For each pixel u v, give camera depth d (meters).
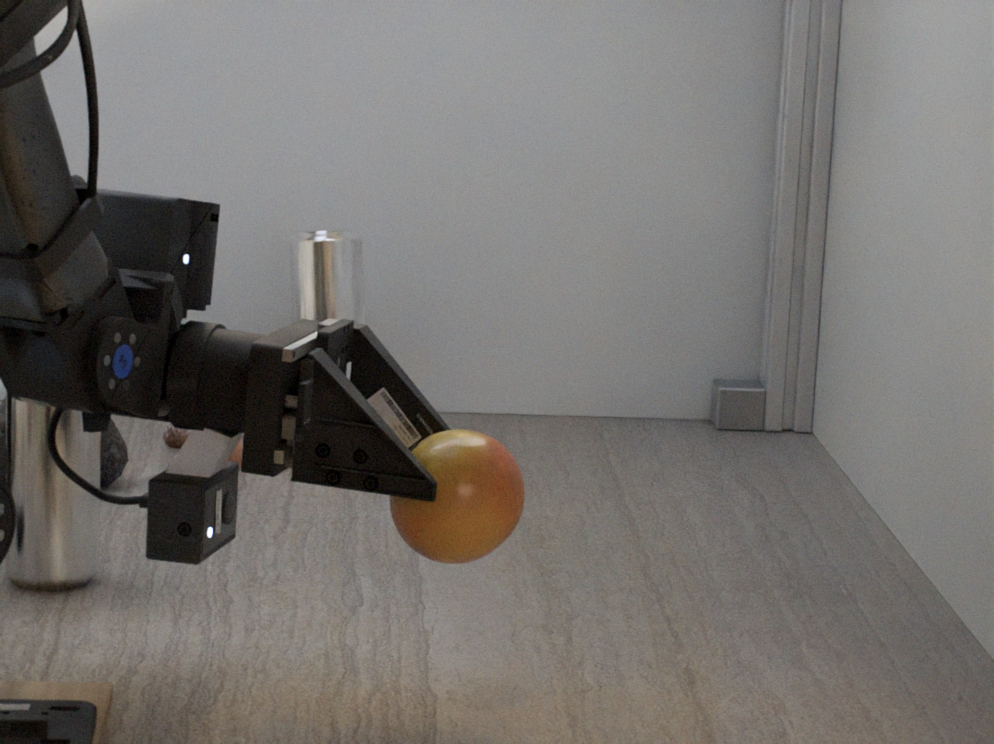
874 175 1.869
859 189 1.921
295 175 2.048
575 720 1.369
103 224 1.389
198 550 1.390
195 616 1.522
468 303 2.079
